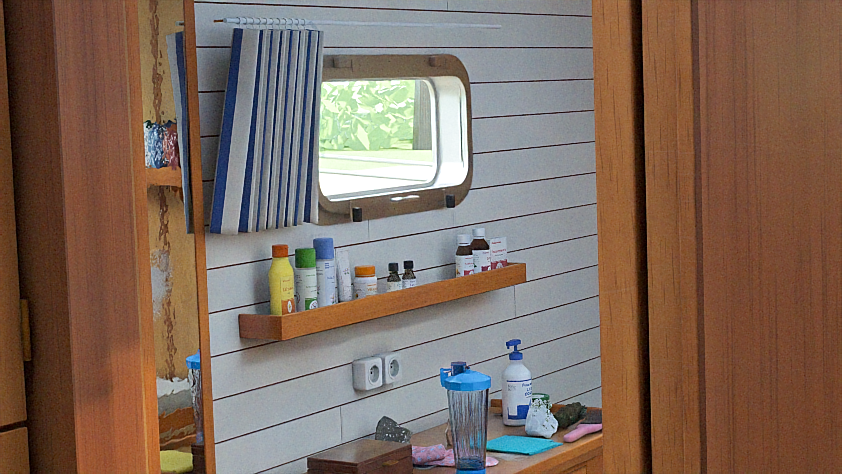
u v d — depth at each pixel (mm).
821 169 764
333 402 3654
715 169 792
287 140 3336
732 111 785
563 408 3929
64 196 1591
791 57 766
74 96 1599
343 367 3683
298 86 3333
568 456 3602
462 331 4105
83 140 1611
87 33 1612
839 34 753
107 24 1635
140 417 1687
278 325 3315
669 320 823
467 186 4068
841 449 771
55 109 1582
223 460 3341
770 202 779
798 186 770
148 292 1728
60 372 1613
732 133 786
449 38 4027
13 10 1601
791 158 771
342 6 3655
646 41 815
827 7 755
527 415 3830
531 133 4378
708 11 786
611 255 833
